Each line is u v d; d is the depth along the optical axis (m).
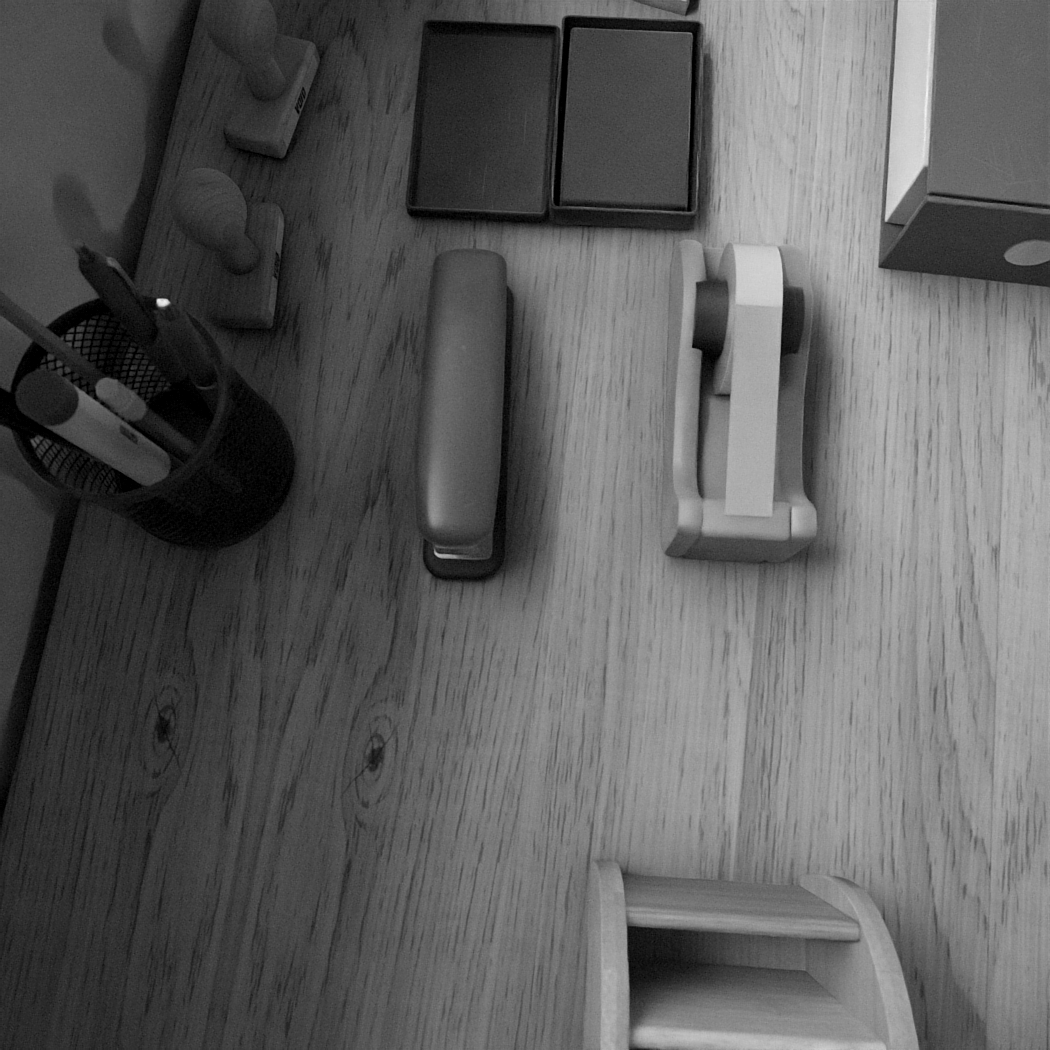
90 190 0.435
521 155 0.471
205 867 0.404
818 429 0.441
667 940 0.386
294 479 0.440
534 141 0.473
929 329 0.451
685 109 0.463
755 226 0.464
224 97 0.485
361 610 0.427
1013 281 0.453
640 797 0.407
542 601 0.426
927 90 0.420
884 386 0.445
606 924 0.315
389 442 0.443
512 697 0.417
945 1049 0.384
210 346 0.350
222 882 0.402
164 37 0.485
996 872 0.398
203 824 0.408
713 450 0.417
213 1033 0.390
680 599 0.425
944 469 0.436
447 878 0.401
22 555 0.418
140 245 0.488
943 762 0.408
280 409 0.448
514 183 0.468
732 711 0.414
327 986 0.393
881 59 0.483
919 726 0.412
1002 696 0.414
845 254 0.460
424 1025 0.389
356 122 0.480
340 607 0.427
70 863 0.405
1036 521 0.430
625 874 0.399
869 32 0.487
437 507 0.376
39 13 0.381
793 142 0.474
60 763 0.414
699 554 0.415
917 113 0.429
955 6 0.420
